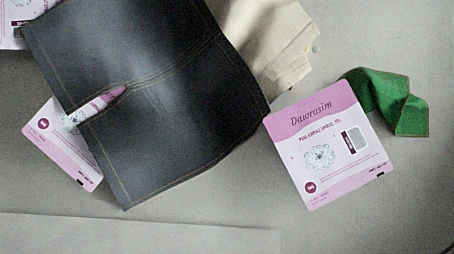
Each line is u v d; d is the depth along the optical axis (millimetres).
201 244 867
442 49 924
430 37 927
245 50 890
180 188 893
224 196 891
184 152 889
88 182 855
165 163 884
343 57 923
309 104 871
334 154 859
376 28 930
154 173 882
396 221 884
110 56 891
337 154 859
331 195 850
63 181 896
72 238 868
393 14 933
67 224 875
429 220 884
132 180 873
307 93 915
